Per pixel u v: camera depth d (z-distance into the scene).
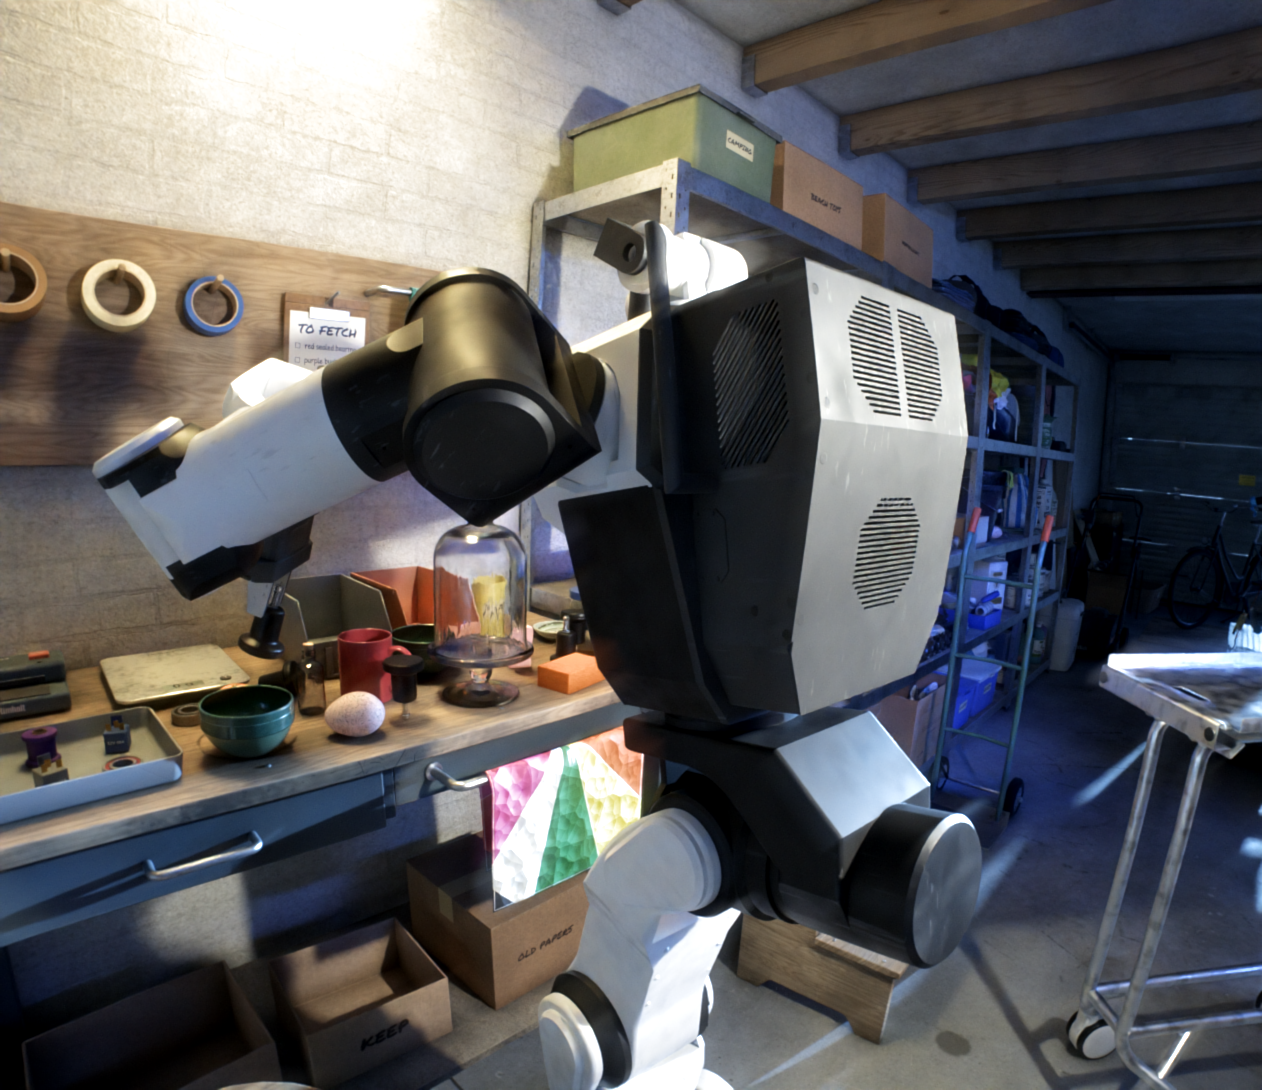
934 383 0.554
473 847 1.467
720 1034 1.416
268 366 0.704
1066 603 4.225
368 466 0.454
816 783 0.494
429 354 0.417
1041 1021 1.415
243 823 0.744
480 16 1.396
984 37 1.829
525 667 1.237
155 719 0.804
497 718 1.000
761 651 0.462
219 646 1.216
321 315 1.237
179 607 1.155
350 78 1.224
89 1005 1.074
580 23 1.591
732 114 1.411
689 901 0.541
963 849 0.479
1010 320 3.083
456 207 1.448
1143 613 5.977
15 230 0.878
